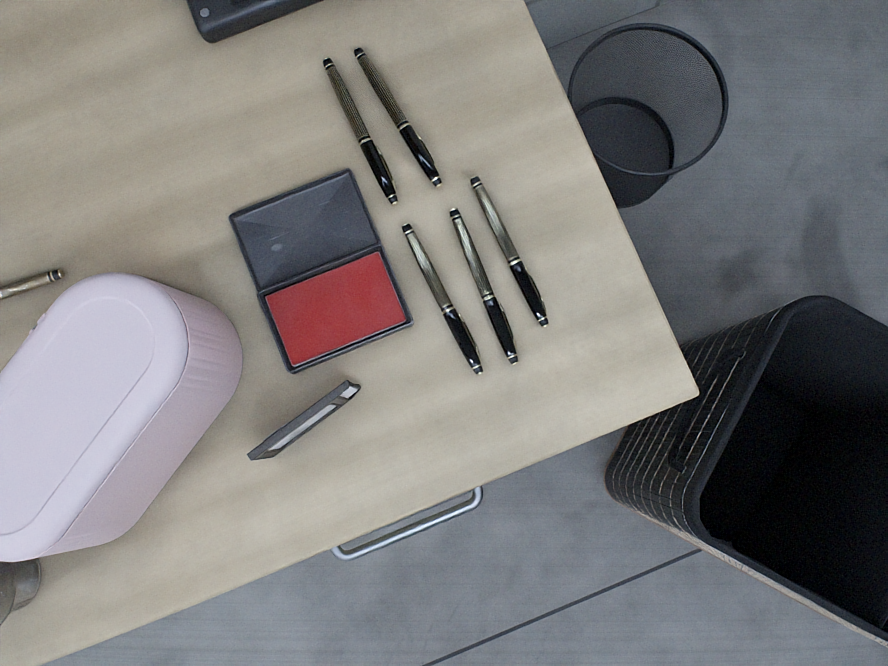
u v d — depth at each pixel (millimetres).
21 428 555
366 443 685
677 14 1675
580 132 715
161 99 720
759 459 1563
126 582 673
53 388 558
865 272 1611
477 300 698
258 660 1532
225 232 706
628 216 1626
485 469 682
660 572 1547
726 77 1658
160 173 712
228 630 1538
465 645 1533
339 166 712
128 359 560
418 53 724
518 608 1540
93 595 671
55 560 675
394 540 764
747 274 1611
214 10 698
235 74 722
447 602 1542
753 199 1629
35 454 553
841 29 1670
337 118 717
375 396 689
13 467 552
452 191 709
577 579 1546
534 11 1477
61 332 562
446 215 707
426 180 711
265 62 724
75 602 671
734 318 1602
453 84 720
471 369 691
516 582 1546
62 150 715
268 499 680
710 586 1543
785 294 1606
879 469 1195
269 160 713
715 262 1614
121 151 715
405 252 703
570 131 715
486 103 718
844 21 1672
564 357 692
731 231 1622
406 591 1545
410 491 680
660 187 1602
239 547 675
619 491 1423
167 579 673
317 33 726
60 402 557
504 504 1563
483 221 706
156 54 725
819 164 1636
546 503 1562
